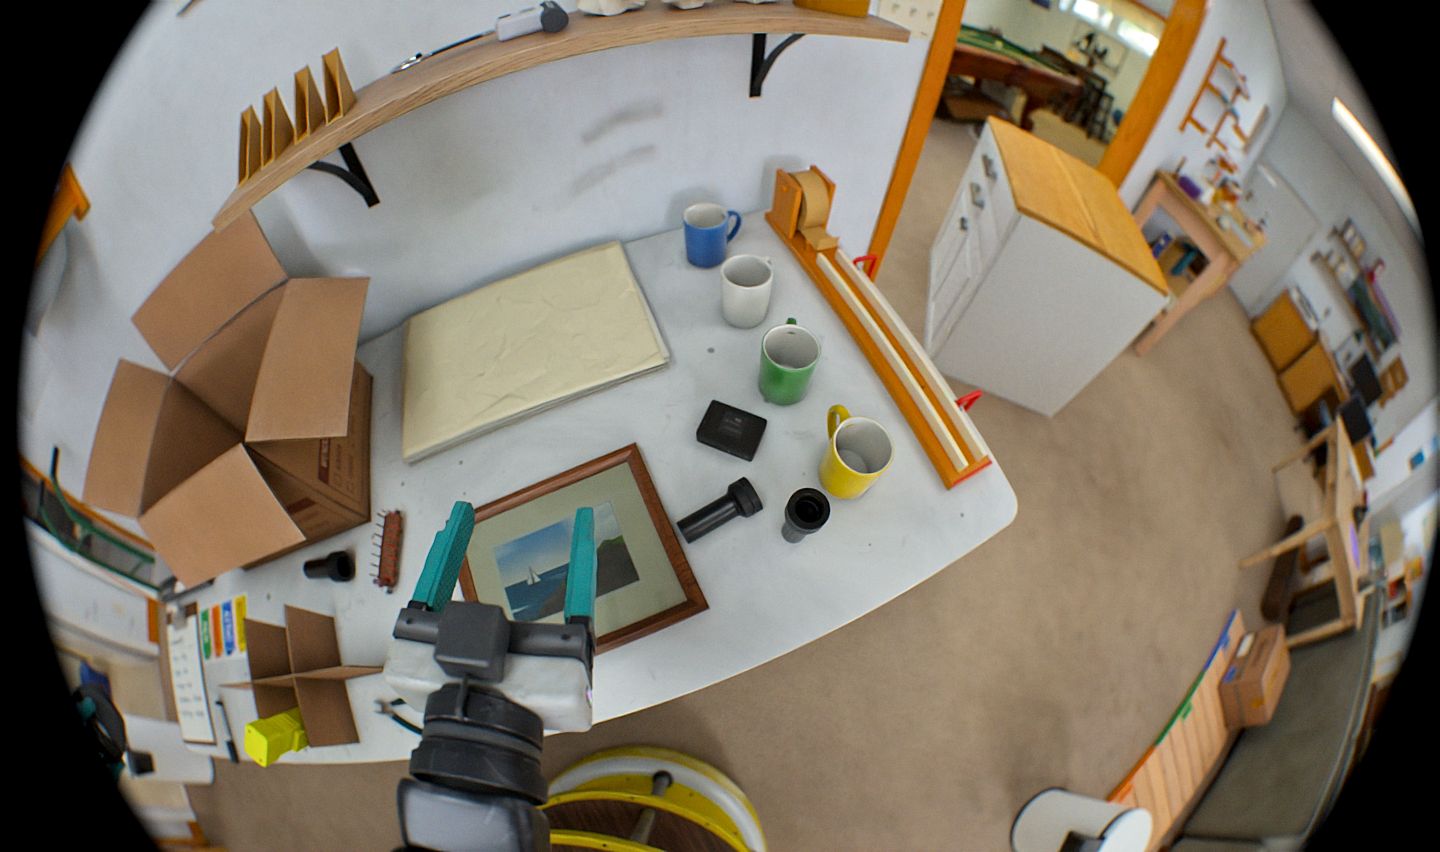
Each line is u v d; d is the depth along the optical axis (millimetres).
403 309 700
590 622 222
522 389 615
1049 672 1067
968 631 1155
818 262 769
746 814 767
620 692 456
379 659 432
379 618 461
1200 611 1094
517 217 676
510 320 679
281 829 507
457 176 553
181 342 318
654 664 475
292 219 422
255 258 351
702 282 765
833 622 507
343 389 401
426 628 182
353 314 456
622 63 517
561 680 179
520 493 550
